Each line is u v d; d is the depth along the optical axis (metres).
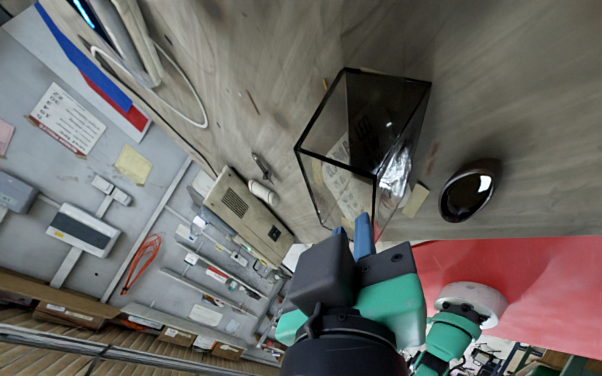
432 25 0.086
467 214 0.144
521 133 0.098
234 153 0.308
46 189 1.072
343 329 0.052
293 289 0.058
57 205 1.106
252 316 2.028
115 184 1.221
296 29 0.118
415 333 0.063
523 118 0.094
